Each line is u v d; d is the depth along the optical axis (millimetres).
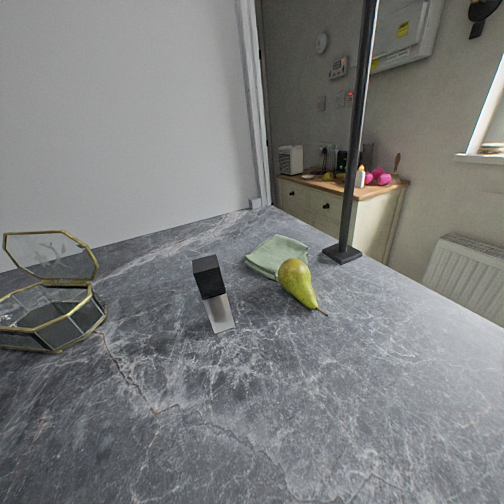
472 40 804
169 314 356
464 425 191
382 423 199
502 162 811
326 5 1301
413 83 1017
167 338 314
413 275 1324
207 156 659
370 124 1278
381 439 189
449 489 160
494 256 855
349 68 1290
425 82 974
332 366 250
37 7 411
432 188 1080
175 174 643
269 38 1895
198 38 530
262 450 192
